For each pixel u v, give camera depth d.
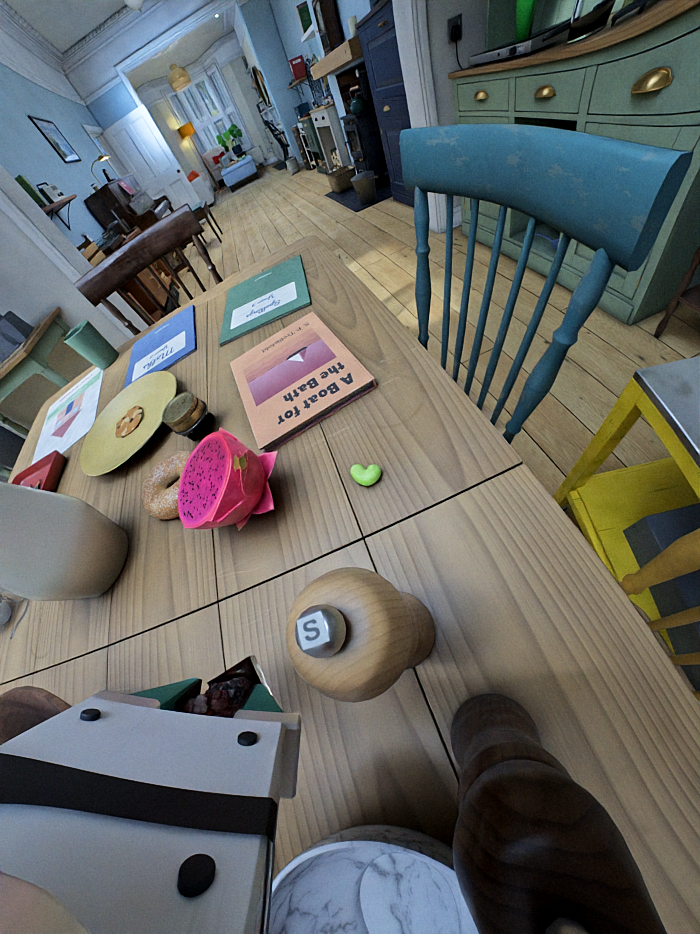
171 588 0.276
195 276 0.898
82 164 2.770
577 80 0.751
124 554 0.312
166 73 5.048
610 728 0.135
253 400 0.360
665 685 0.135
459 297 1.526
